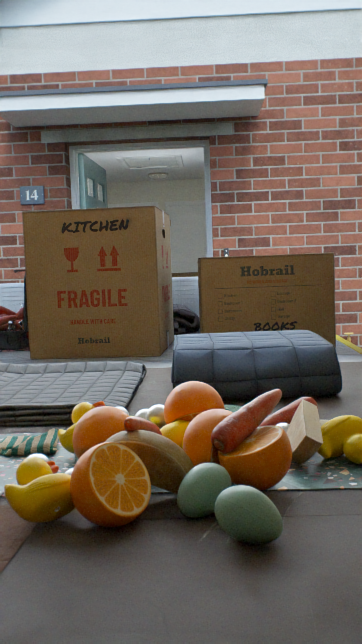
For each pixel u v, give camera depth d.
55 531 0.819
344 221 4.515
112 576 0.695
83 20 4.450
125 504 0.807
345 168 4.486
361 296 4.552
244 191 4.523
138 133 4.515
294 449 1.006
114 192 9.597
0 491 0.961
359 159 4.478
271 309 2.342
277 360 1.538
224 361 1.542
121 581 0.683
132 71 4.486
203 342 1.674
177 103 4.050
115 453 0.837
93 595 0.656
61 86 4.511
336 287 4.553
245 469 0.889
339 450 1.051
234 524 0.741
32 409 1.412
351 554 0.726
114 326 2.341
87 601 0.645
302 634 0.575
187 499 0.826
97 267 2.328
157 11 4.430
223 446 0.907
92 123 4.524
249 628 0.587
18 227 4.600
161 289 2.403
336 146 4.476
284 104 4.466
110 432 1.002
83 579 0.691
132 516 0.805
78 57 4.491
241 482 0.903
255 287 2.337
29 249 2.344
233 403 1.519
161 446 0.891
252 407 0.955
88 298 2.340
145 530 0.812
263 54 4.445
